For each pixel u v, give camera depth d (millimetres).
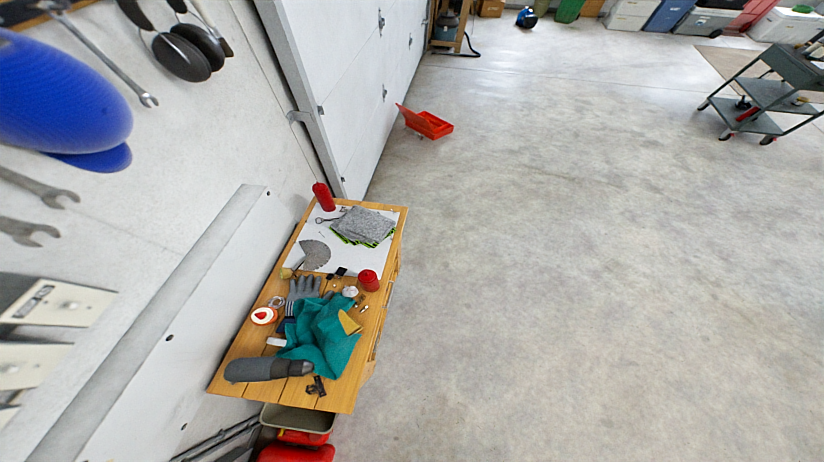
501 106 3147
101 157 481
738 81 2826
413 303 1780
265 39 825
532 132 2884
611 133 2925
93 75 367
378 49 1767
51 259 451
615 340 1692
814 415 1501
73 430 498
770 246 2146
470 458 1344
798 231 2243
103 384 540
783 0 4410
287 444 1264
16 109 320
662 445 1401
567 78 3584
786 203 2421
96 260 515
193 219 710
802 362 1657
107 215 516
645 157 2715
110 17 458
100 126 381
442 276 1897
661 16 4375
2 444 441
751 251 2112
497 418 1441
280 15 729
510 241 2085
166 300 640
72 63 348
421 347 1628
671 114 3180
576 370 1587
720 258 2065
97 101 366
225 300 771
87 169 468
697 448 1399
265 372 594
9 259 404
